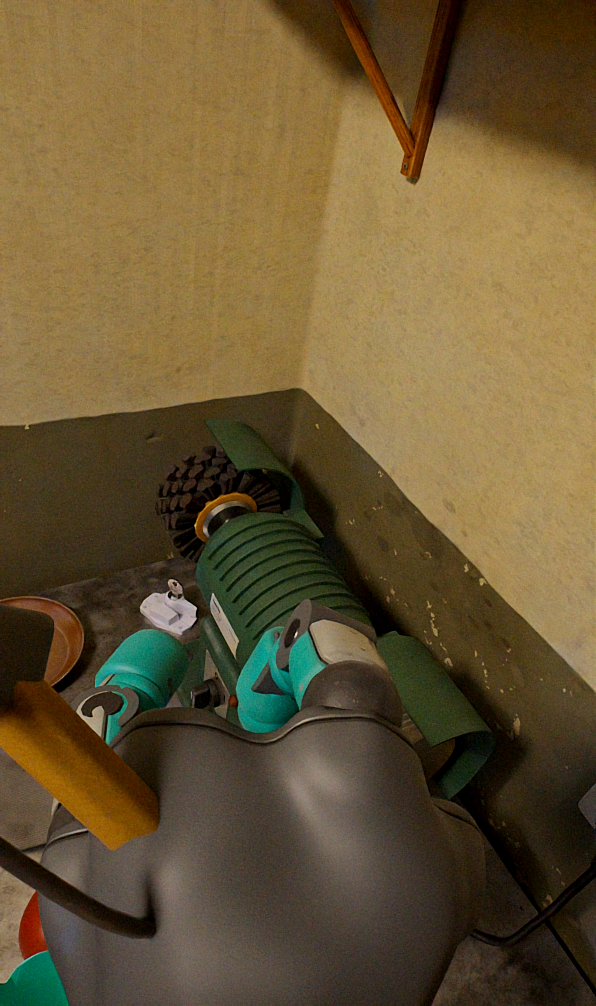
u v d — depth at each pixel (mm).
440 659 698
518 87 467
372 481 741
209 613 838
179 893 118
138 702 205
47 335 636
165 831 124
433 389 615
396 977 120
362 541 789
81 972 139
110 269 624
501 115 484
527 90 461
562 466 501
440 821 143
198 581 646
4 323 609
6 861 97
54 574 836
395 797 134
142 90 543
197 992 111
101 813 122
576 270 455
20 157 532
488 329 538
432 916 126
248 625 567
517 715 607
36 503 754
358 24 471
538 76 451
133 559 888
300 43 579
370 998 116
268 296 728
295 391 836
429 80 524
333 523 845
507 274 509
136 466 790
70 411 700
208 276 678
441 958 127
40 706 113
